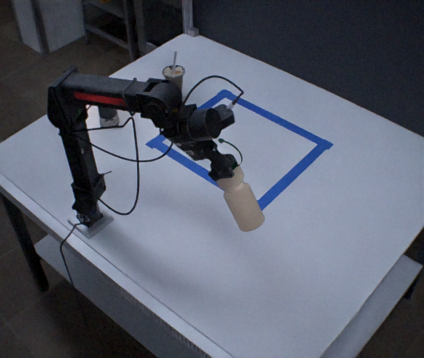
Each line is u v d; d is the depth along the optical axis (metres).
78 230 1.498
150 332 1.830
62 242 1.458
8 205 1.860
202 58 2.083
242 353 1.236
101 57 3.447
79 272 2.009
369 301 1.889
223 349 1.247
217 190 1.599
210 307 1.326
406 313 2.107
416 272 1.966
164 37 3.206
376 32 1.652
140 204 1.568
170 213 1.542
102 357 2.014
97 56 3.458
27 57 3.489
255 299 1.338
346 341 1.783
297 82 1.962
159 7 3.071
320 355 1.225
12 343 2.052
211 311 1.318
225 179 1.284
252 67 2.033
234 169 1.284
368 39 1.686
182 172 1.654
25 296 2.209
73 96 1.183
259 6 1.914
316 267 1.400
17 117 3.045
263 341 1.256
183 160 1.690
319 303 1.324
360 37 1.703
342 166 1.656
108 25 3.735
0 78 3.332
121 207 1.561
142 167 1.673
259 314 1.308
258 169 1.655
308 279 1.375
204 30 2.173
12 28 3.779
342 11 1.694
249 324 1.290
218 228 1.500
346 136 1.752
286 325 1.284
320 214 1.525
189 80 1.983
